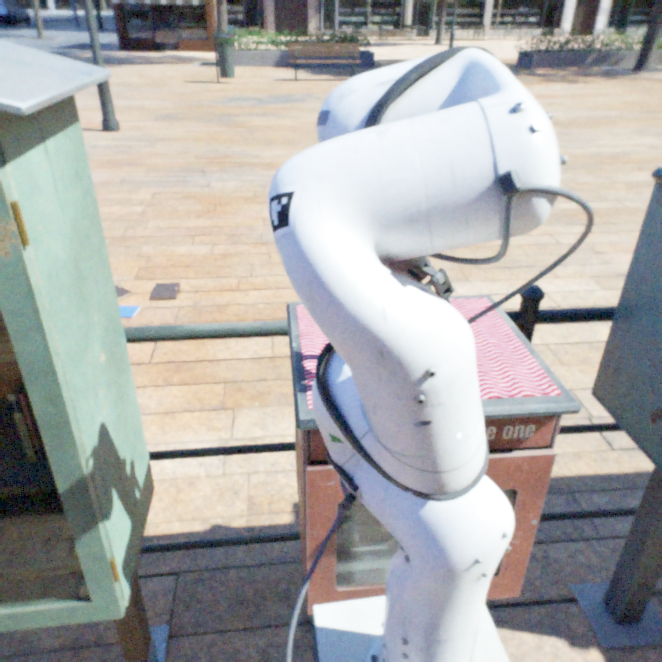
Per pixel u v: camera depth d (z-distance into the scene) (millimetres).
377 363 332
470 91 386
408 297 330
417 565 480
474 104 327
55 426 909
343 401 444
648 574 1598
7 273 776
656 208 1202
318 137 434
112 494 1105
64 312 895
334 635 683
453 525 452
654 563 1576
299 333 1138
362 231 326
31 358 844
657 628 1701
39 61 898
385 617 572
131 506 1238
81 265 983
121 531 1157
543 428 994
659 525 1497
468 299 1279
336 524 543
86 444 969
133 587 1382
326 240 315
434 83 399
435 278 824
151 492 1428
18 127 768
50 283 845
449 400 354
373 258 334
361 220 324
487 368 1029
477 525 450
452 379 345
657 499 1486
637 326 1278
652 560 1568
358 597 1152
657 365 1219
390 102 392
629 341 1309
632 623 1712
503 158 307
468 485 421
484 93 360
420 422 364
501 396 953
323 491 994
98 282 1072
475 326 1168
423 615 509
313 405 486
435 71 401
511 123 308
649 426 1255
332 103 420
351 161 323
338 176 322
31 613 1120
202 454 1521
